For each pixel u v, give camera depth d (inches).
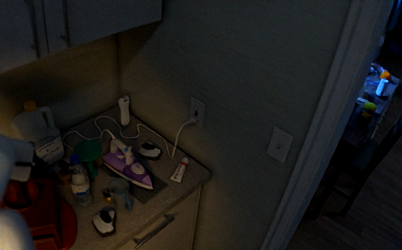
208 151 51.14
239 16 37.09
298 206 42.43
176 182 49.18
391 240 85.23
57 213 39.06
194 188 49.56
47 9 30.80
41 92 48.37
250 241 53.61
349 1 27.98
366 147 88.90
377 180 105.08
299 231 86.27
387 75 98.56
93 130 56.14
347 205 89.27
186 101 49.76
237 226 54.27
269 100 39.26
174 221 53.72
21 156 29.12
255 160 45.02
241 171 47.88
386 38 198.05
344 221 90.09
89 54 52.44
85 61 52.48
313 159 37.88
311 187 40.20
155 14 43.22
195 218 60.37
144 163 51.49
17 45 30.03
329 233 86.36
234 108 43.70
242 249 56.22
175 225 54.85
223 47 40.65
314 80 34.07
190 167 52.00
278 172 43.02
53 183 35.34
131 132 56.94
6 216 14.71
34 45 30.21
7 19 27.81
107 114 60.11
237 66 40.42
